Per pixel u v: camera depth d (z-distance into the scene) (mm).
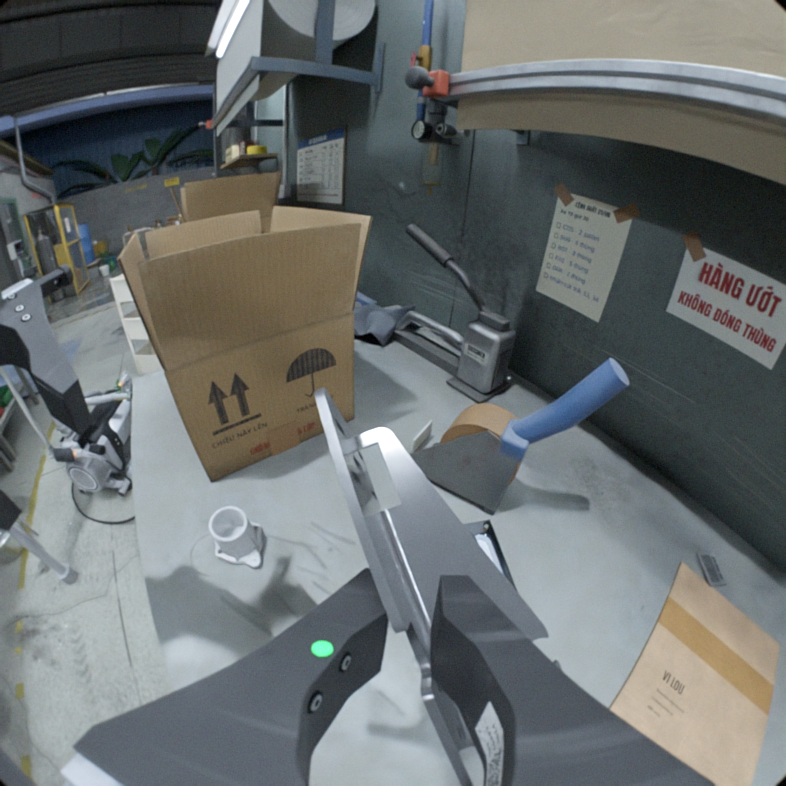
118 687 570
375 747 179
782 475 263
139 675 632
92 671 575
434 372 685
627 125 197
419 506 132
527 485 450
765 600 226
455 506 419
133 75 1918
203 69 2369
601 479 457
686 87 123
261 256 299
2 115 1152
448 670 63
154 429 485
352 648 59
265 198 1014
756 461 302
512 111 286
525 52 230
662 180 316
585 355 553
